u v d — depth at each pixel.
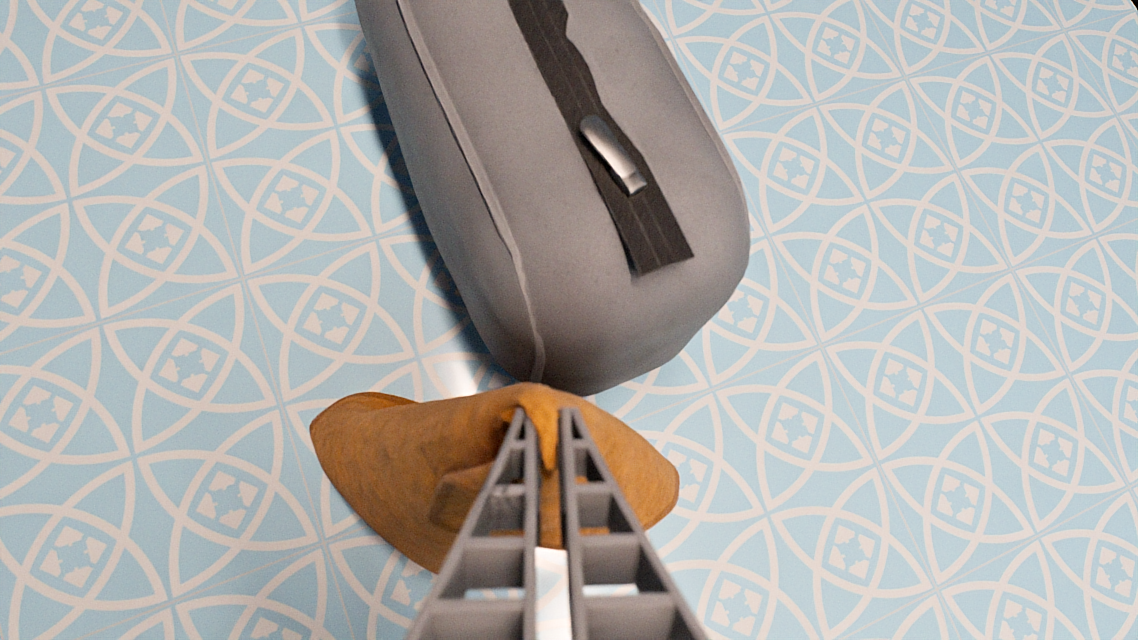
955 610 0.378
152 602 0.326
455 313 0.384
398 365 0.372
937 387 0.413
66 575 0.324
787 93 0.454
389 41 0.286
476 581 0.139
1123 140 0.484
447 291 0.387
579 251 0.241
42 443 0.338
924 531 0.388
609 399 0.383
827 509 0.384
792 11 0.473
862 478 0.391
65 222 0.368
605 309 0.247
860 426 0.399
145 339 0.358
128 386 0.351
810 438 0.393
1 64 0.387
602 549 0.135
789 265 0.421
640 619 0.126
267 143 0.396
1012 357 0.425
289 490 0.348
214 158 0.389
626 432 0.225
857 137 0.453
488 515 0.146
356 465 0.288
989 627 0.378
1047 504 0.402
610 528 0.151
